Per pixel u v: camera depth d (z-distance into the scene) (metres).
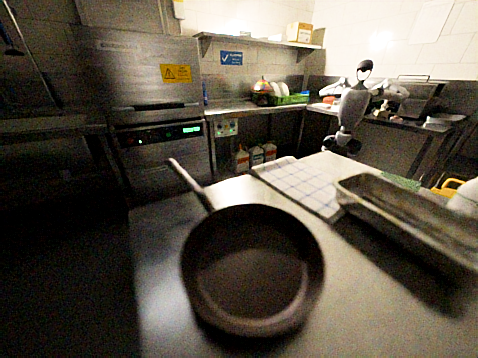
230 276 0.323
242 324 0.259
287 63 2.516
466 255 0.373
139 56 1.095
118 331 0.964
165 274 0.329
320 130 2.760
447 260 0.313
